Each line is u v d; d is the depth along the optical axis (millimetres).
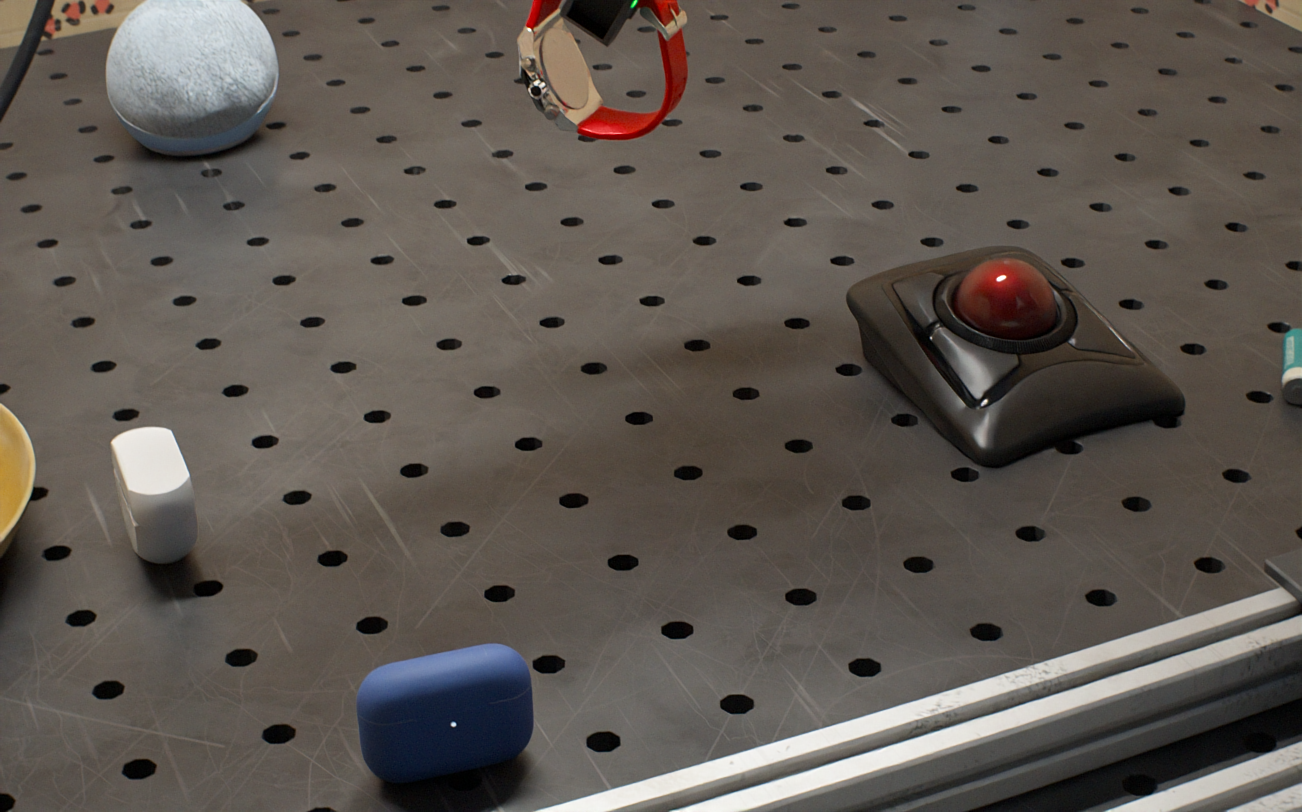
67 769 774
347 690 815
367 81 1364
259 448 984
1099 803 747
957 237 1146
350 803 757
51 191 1230
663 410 994
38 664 831
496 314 1080
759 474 944
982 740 732
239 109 1249
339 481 946
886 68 1364
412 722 747
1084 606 851
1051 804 748
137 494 856
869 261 1123
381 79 1366
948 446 960
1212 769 761
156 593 873
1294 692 789
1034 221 1162
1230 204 1179
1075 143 1255
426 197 1205
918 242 1142
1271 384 1003
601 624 849
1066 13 1452
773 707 801
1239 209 1173
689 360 1034
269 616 858
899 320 1000
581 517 917
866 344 1025
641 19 1451
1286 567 804
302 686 817
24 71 545
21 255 1156
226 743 787
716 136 1272
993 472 941
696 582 873
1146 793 762
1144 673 760
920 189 1201
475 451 966
